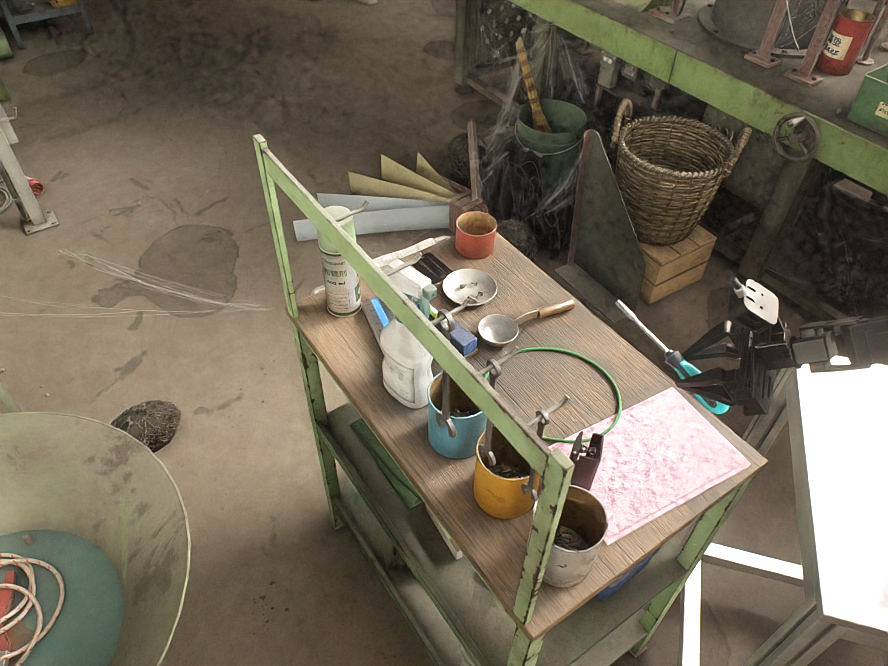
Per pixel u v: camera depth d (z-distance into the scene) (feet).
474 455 3.398
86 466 3.671
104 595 3.488
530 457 2.142
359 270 2.768
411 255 4.481
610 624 3.957
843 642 5.339
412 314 2.483
